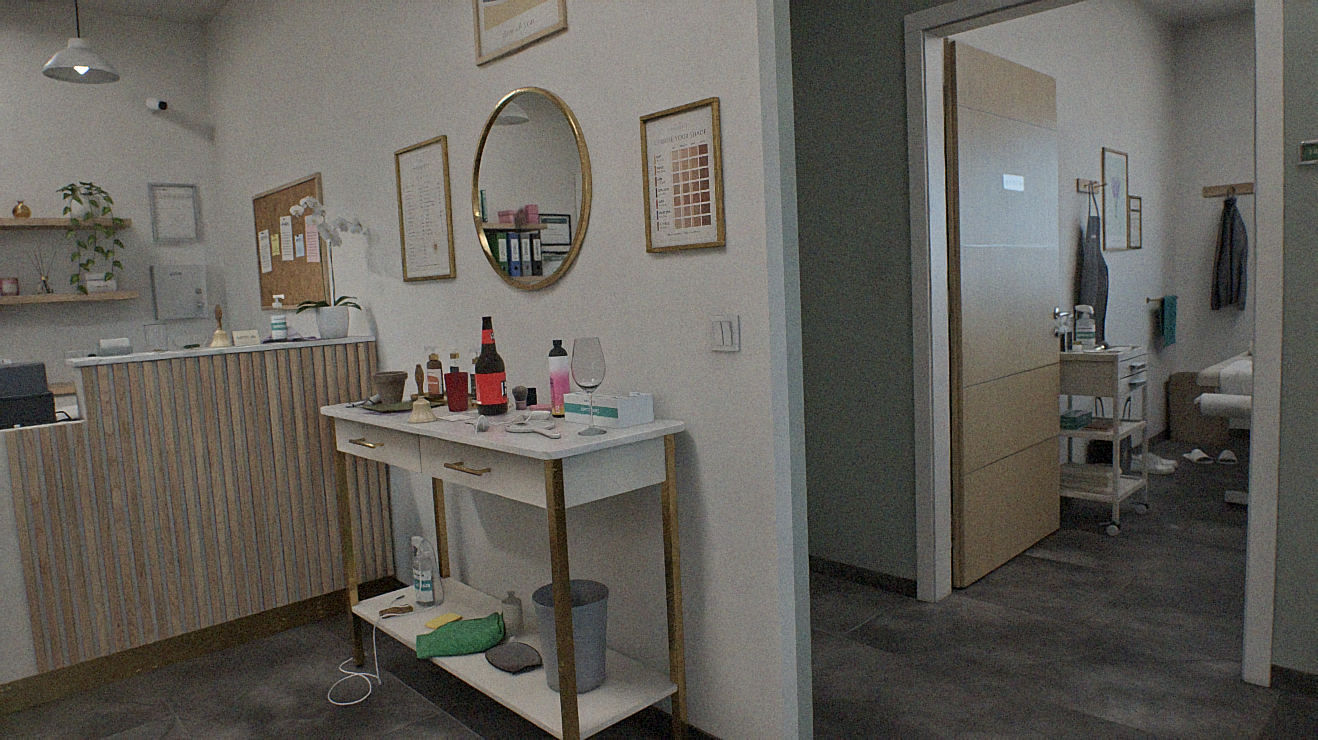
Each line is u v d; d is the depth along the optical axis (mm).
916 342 3020
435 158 2847
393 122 3062
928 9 2853
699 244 1964
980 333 3202
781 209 1874
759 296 1869
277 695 2583
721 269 1945
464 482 2090
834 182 3224
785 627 1937
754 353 1896
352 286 3467
